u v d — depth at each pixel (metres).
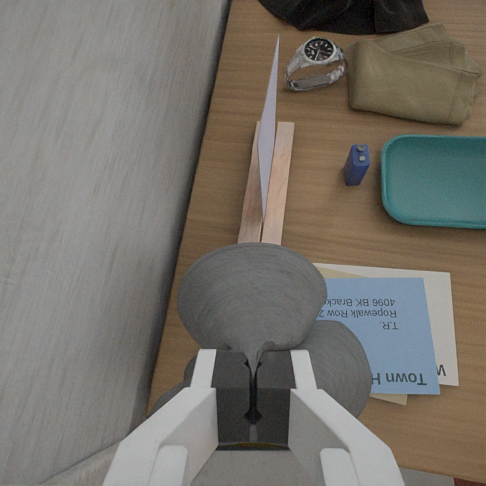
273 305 0.138
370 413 0.335
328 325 0.305
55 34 0.187
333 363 0.177
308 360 0.093
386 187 0.392
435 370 0.331
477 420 0.326
